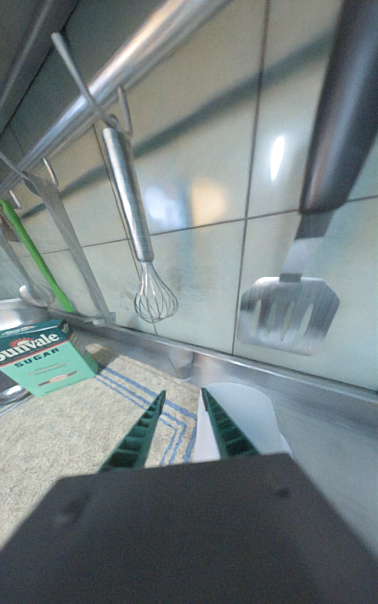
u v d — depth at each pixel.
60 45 0.074
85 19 0.123
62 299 0.308
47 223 0.306
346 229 0.119
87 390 0.241
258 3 0.087
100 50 0.129
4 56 0.150
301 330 0.181
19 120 0.204
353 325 0.153
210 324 0.246
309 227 0.081
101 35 0.124
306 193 0.071
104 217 0.228
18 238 0.400
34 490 0.135
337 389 0.177
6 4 0.120
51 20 0.127
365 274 0.128
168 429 0.178
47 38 0.137
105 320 0.255
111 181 0.190
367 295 0.135
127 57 0.090
